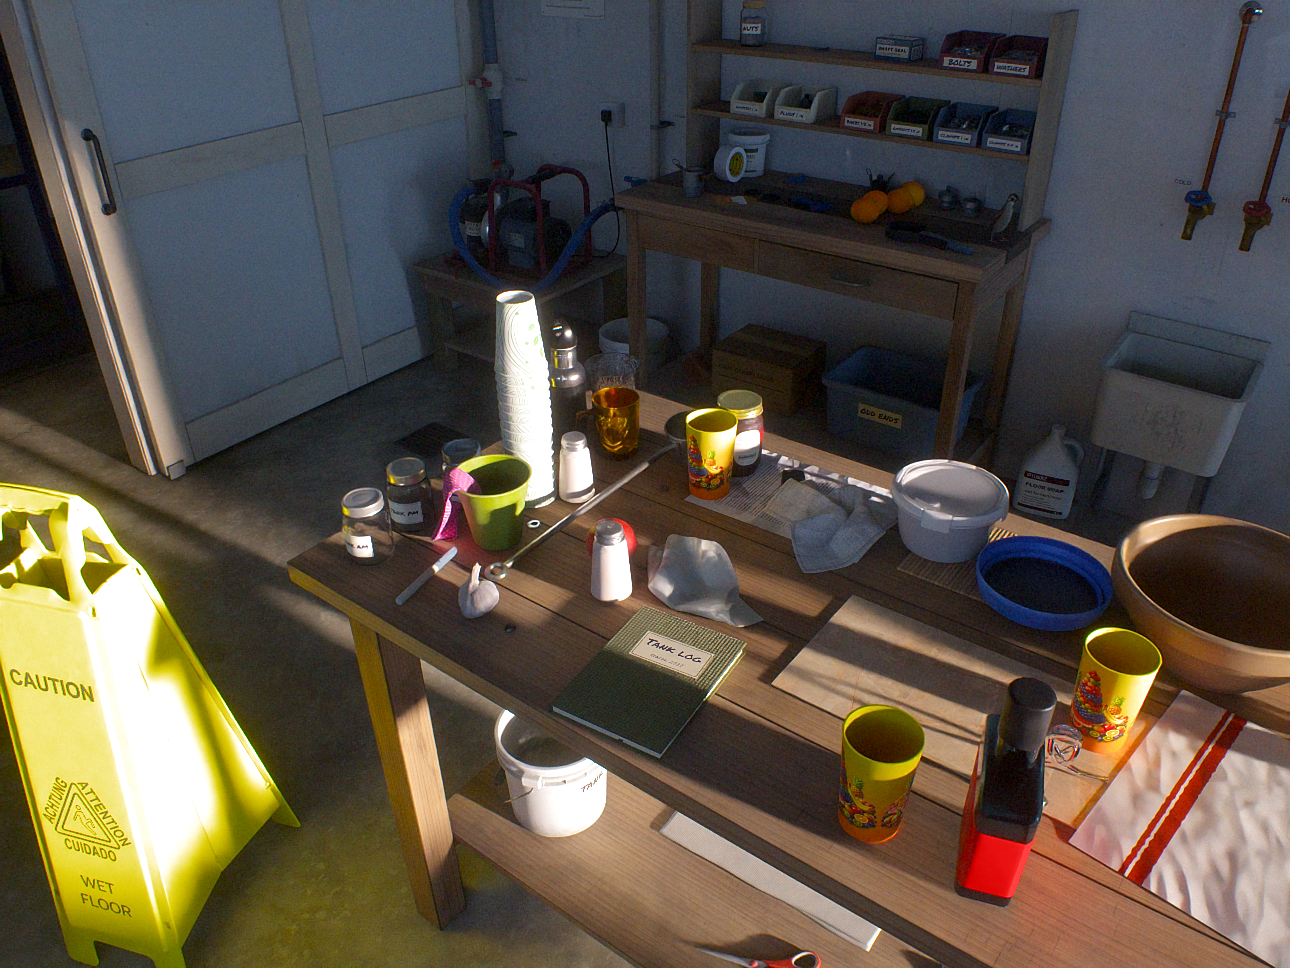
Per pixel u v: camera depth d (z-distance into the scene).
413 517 1.467
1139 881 0.943
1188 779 1.047
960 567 1.384
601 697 1.159
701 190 2.988
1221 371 2.646
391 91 3.550
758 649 1.251
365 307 3.775
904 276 2.594
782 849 0.991
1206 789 1.034
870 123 2.811
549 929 1.854
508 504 1.389
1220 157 2.447
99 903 1.689
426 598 1.349
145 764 1.598
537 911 1.888
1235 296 2.566
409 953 1.812
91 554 1.532
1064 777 1.057
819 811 1.031
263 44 3.096
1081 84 2.577
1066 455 2.929
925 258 2.504
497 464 1.464
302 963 1.793
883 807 0.960
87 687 1.495
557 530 1.455
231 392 3.416
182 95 2.940
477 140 3.930
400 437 3.522
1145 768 1.063
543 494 1.532
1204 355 2.658
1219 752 1.078
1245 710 1.138
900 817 0.988
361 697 2.398
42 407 3.783
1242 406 2.403
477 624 1.301
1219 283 2.578
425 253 3.930
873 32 2.861
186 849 1.730
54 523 1.405
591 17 3.439
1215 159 2.427
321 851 2.010
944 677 1.196
